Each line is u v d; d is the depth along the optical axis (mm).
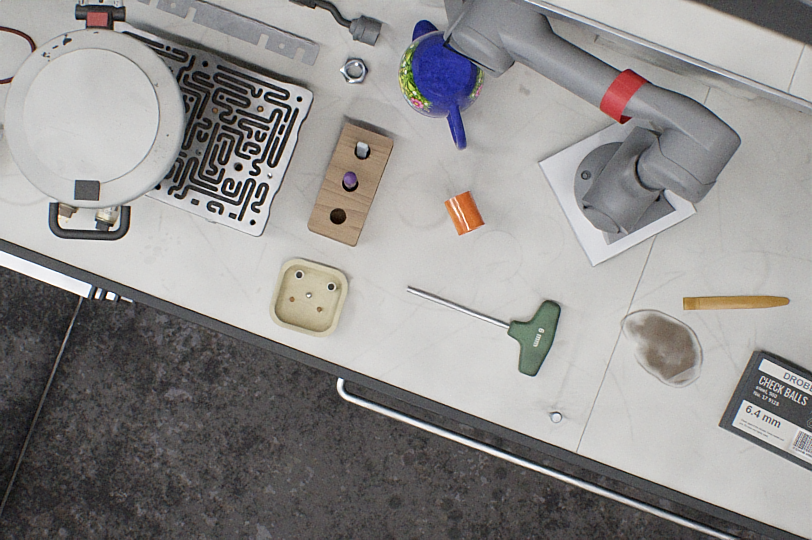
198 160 2071
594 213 2006
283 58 2136
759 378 2092
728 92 2138
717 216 2140
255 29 2135
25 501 3017
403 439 3037
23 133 1732
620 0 1644
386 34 2140
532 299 2131
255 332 2121
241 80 2067
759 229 2141
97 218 2066
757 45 1645
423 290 2128
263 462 3029
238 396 3033
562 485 3040
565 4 1642
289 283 2121
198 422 3030
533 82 2142
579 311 2132
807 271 2140
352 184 1992
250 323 2121
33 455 3020
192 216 2125
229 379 3034
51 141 1725
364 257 2128
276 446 3031
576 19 1636
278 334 2122
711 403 2131
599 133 2126
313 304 2121
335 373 2116
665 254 2137
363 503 3031
